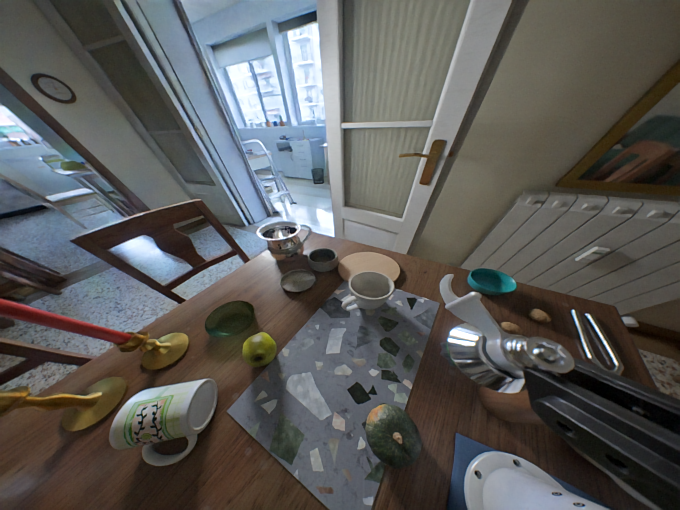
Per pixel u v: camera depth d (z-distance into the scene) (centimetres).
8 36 106.8
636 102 53.7
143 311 132.3
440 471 24.7
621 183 64.7
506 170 78.3
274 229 58.7
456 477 24.0
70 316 132.6
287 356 37.4
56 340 118.0
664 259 69.2
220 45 306.3
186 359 38.2
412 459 23.1
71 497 24.7
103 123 145.6
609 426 6.4
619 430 6.1
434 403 30.3
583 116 59.6
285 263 61.0
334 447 26.9
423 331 39.9
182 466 26.4
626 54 49.3
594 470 24.0
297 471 25.3
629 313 97.9
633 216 65.0
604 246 74.7
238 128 403.2
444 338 38.6
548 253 86.5
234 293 51.8
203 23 285.9
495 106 66.7
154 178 183.5
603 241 73.7
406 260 58.7
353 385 32.8
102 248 59.5
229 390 33.4
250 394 32.6
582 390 7.2
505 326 37.5
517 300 44.8
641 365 32.8
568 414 7.0
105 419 31.1
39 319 22.8
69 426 30.1
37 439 29.6
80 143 140.6
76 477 26.1
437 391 31.5
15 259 139.9
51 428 30.6
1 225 273.6
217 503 23.6
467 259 116.6
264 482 24.8
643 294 80.8
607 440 6.0
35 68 116.5
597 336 37.1
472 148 78.2
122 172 164.8
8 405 23.6
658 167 58.8
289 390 32.8
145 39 110.7
